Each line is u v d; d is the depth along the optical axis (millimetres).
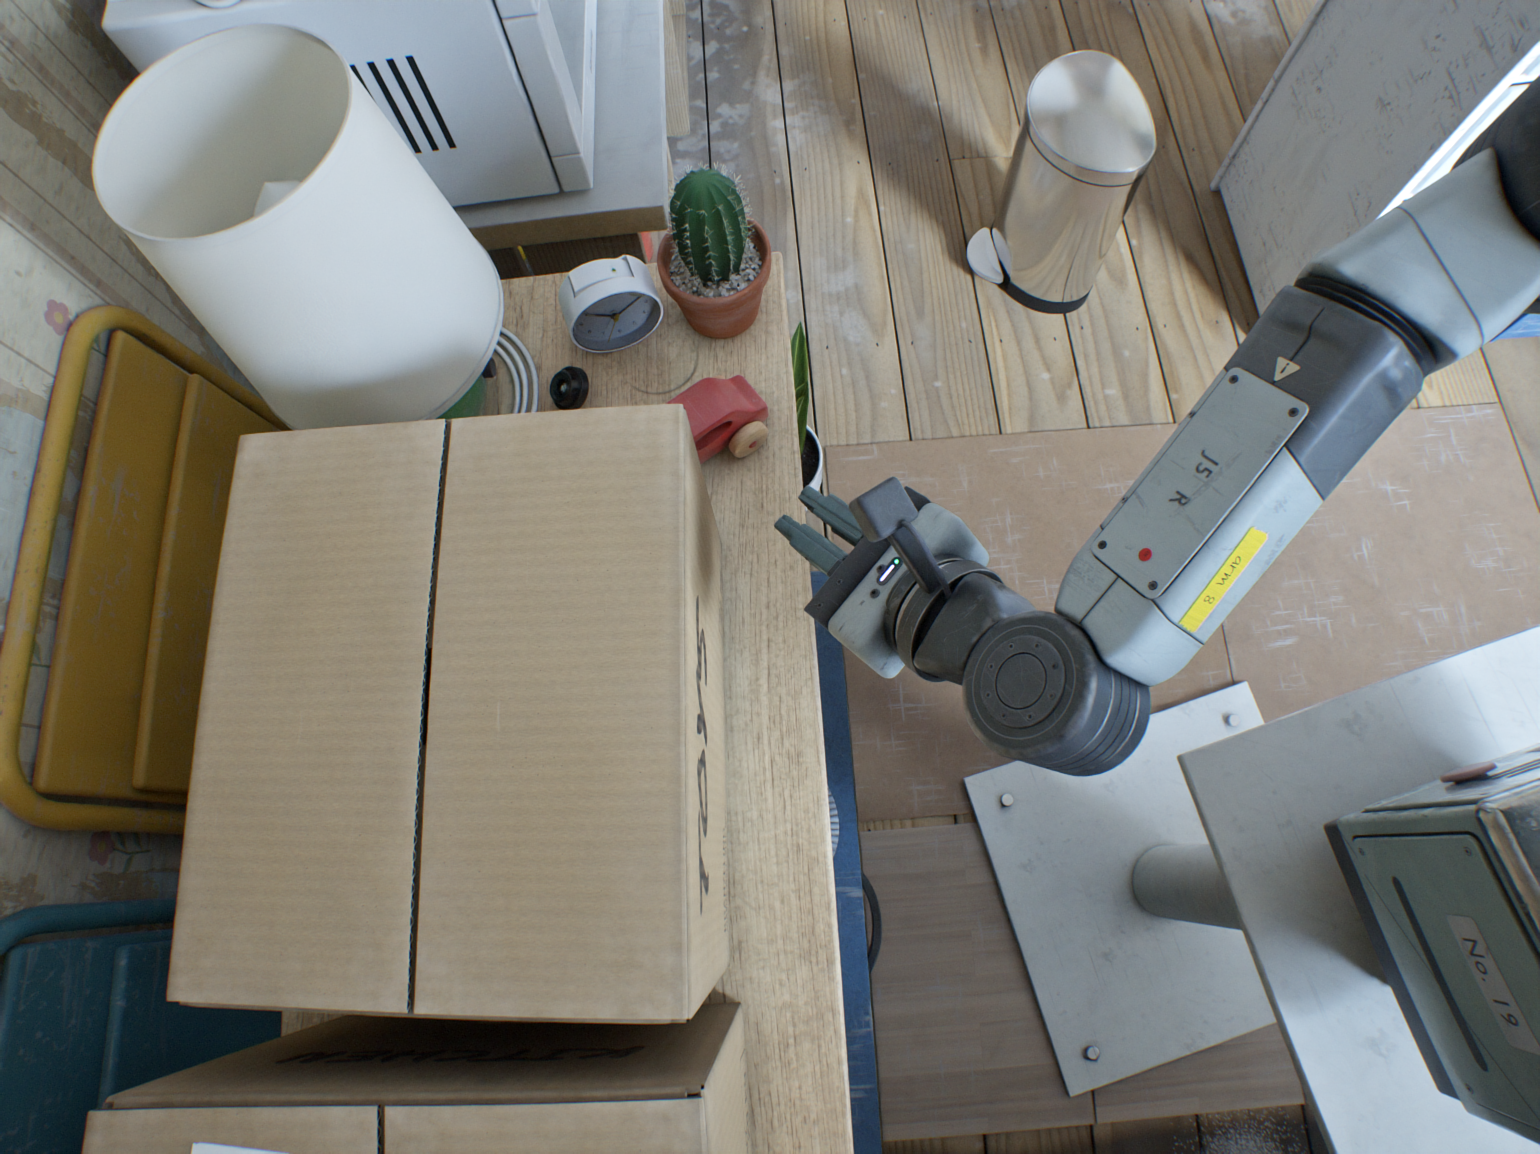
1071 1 1822
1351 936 654
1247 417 380
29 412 624
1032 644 419
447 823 434
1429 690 705
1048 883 1291
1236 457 379
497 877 424
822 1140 586
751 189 1714
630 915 415
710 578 601
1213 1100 1194
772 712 679
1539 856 447
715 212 638
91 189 696
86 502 655
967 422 1537
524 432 494
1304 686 1360
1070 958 1257
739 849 650
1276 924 661
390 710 452
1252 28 1772
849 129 1745
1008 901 1288
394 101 719
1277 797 690
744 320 753
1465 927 496
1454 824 489
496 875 425
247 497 495
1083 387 1543
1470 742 690
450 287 571
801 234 1675
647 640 454
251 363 540
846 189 1700
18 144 625
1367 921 603
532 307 800
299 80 524
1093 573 415
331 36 652
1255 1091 1193
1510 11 951
